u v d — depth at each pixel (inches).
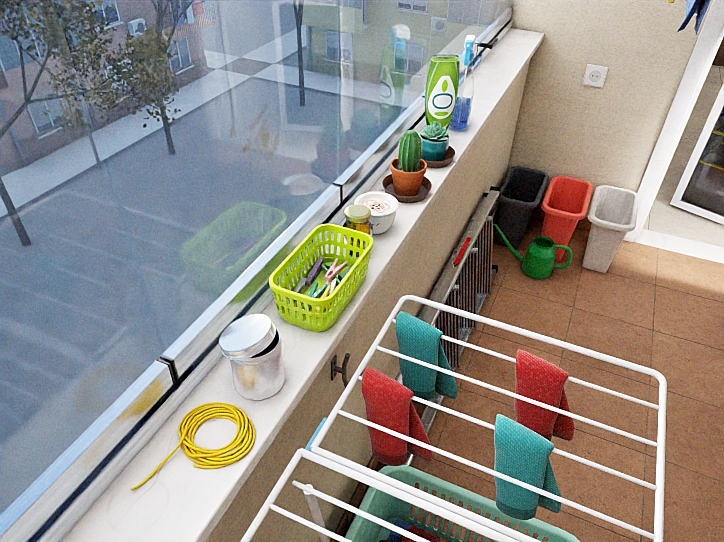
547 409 40.88
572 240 114.55
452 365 84.83
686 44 91.75
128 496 30.07
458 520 31.35
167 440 32.78
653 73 96.01
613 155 106.56
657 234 117.06
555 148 110.35
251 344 32.50
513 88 94.08
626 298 100.86
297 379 36.57
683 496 71.34
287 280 41.39
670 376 86.80
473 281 86.05
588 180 111.34
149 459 31.79
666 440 77.73
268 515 41.74
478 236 91.57
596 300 100.21
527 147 112.58
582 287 102.93
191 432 33.13
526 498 36.89
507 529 30.95
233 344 32.99
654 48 93.87
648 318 96.91
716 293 102.66
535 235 115.60
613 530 67.60
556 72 102.23
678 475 73.61
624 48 95.64
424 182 56.16
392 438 39.51
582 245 113.27
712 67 199.59
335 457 34.11
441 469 73.16
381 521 32.09
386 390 38.01
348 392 38.05
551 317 96.39
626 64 96.89
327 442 50.75
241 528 37.58
